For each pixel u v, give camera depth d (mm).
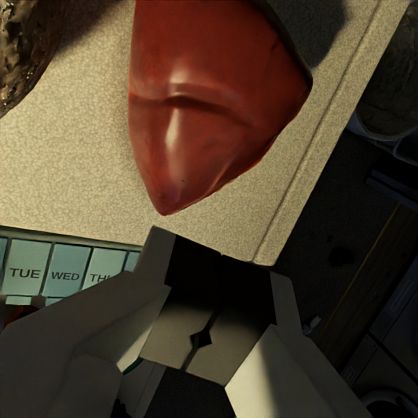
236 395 66
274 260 273
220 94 149
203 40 138
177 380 1721
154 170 169
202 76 143
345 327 2058
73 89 173
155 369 424
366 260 1853
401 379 1911
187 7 138
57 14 116
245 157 165
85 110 179
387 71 1133
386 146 1516
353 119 914
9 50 105
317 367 57
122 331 52
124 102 184
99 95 178
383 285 2016
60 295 303
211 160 161
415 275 1957
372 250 1835
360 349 2142
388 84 1130
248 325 62
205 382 1806
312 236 1635
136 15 154
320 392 52
